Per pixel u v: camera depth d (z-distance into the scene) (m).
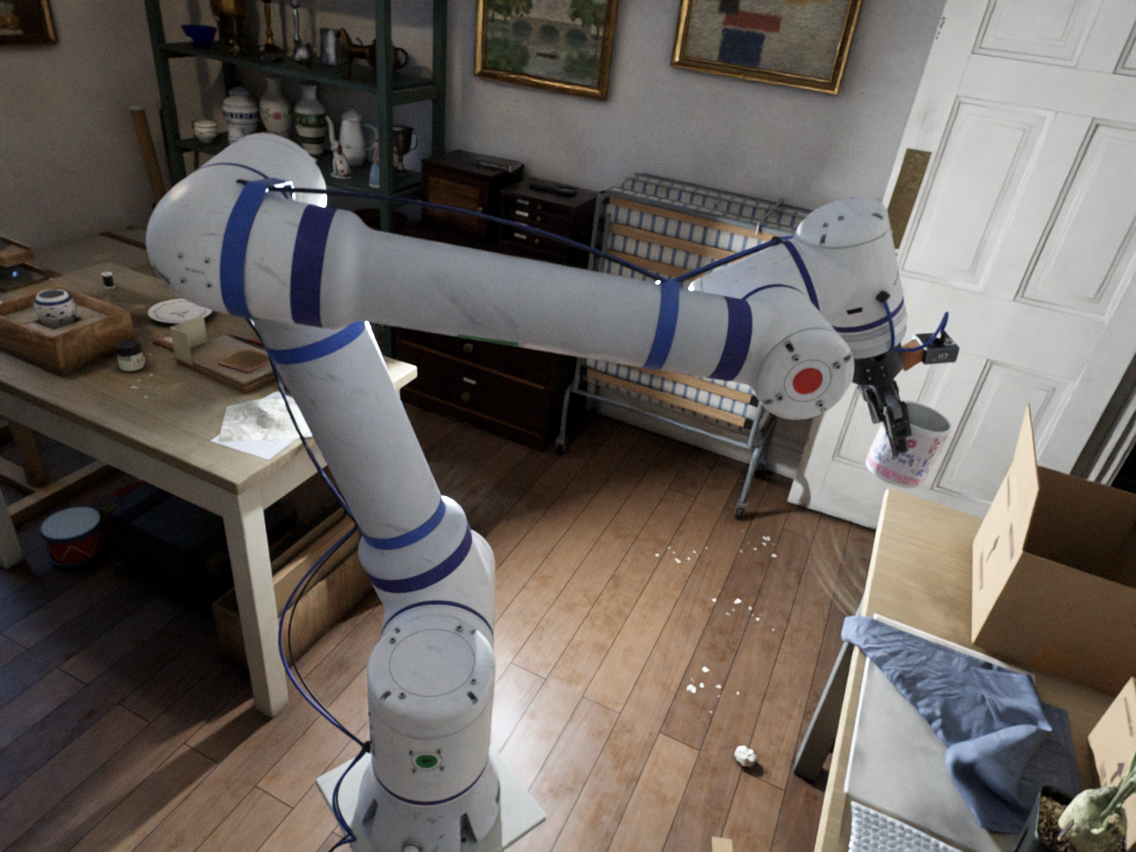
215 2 3.143
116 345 1.826
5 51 3.041
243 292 0.668
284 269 0.663
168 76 3.178
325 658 2.145
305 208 0.684
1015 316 2.382
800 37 2.457
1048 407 2.474
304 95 3.221
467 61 3.000
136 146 3.666
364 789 1.037
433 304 0.702
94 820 1.705
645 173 2.806
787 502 3.016
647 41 2.679
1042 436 2.519
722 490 3.039
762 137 2.654
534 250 2.894
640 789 1.908
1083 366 2.369
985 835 0.970
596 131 2.899
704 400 2.764
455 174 2.881
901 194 2.354
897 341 0.915
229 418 1.722
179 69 3.645
